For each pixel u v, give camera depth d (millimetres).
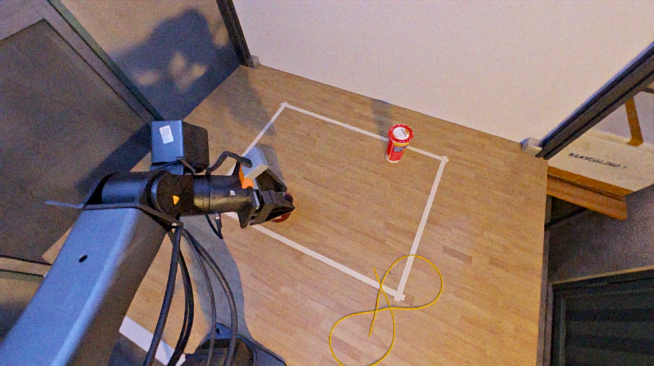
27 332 169
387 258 611
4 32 721
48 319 174
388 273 593
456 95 745
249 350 494
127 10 963
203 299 573
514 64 611
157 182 245
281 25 816
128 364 1131
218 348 390
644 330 827
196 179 341
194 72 1329
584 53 535
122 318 201
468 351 512
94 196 236
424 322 540
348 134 813
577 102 618
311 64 894
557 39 536
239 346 416
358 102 887
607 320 951
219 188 352
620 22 475
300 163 759
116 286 197
